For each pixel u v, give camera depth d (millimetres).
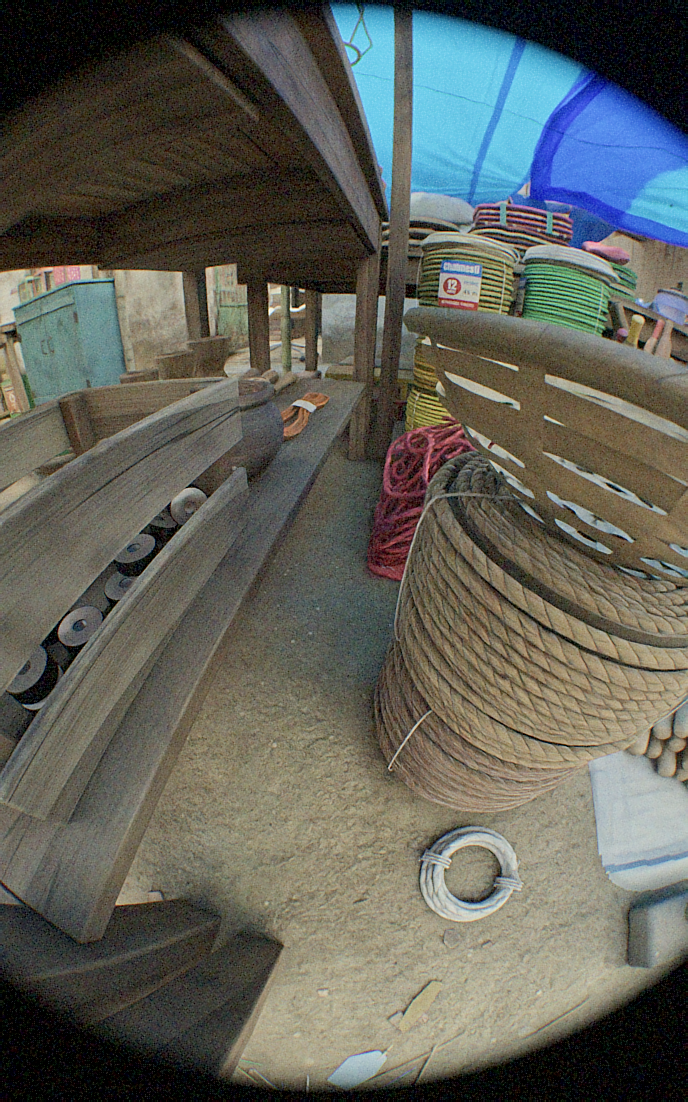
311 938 221
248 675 504
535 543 186
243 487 327
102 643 161
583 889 222
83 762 141
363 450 1098
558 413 97
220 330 3071
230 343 3355
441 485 246
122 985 70
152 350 3046
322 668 519
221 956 143
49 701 127
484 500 217
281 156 324
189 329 935
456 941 206
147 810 148
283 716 452
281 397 780
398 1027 125
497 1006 127
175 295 2646
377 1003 154
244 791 363
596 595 147
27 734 110
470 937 208
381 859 298
